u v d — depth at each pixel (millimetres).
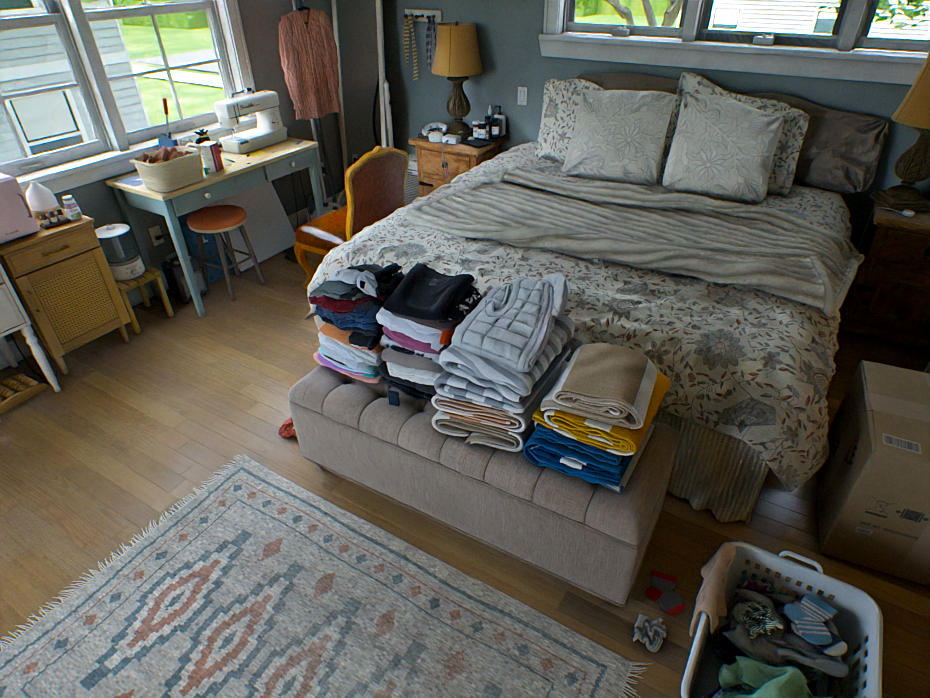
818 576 1674
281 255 4128
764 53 3113
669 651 1792
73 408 2770
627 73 3497
